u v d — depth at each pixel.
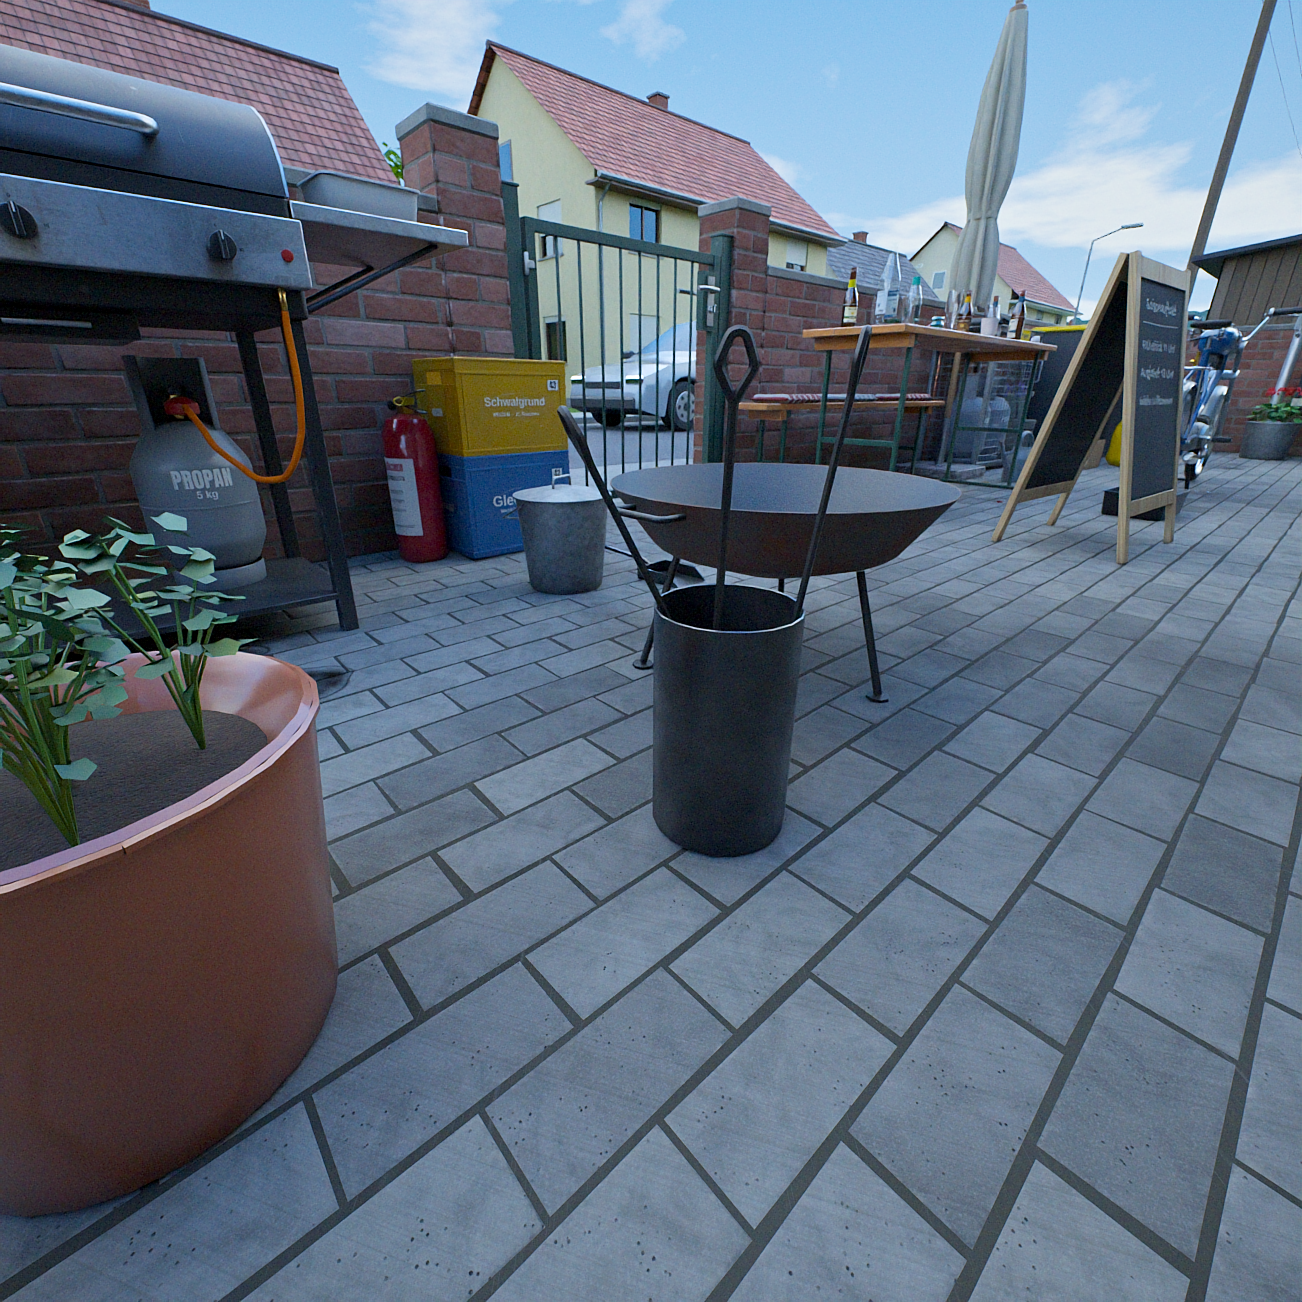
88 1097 0.396
